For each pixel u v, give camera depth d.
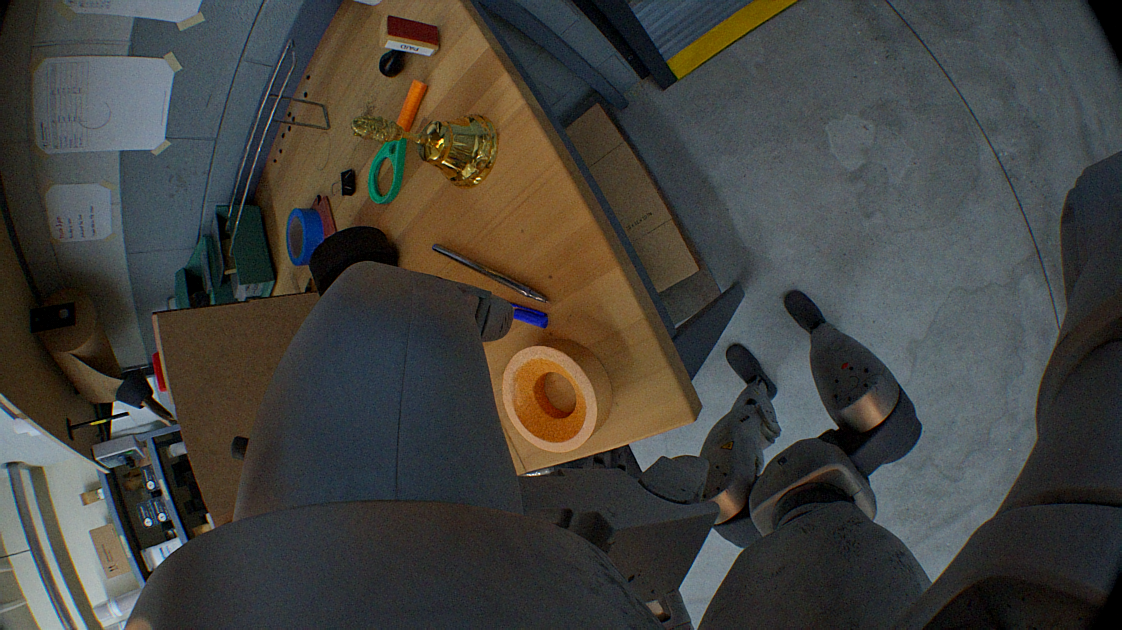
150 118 0.408
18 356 0.289
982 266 0.607
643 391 0.275
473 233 0.345
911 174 0.689
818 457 0.330
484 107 0.317
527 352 0.293
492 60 0.304
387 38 0.296
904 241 0.732
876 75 0.681
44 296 0.466
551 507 0.061
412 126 0.375
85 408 0.712
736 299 0.773
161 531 1.538
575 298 0.296
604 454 1.336
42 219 0.346
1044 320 0.493
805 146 0.840
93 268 0.555
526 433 0.307
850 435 0.350
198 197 0.645
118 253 0.589
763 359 0.999
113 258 0.587
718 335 0.457
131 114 0.372
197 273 0.724
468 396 0.052
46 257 0.410
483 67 0.311
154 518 1.347
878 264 0.783
